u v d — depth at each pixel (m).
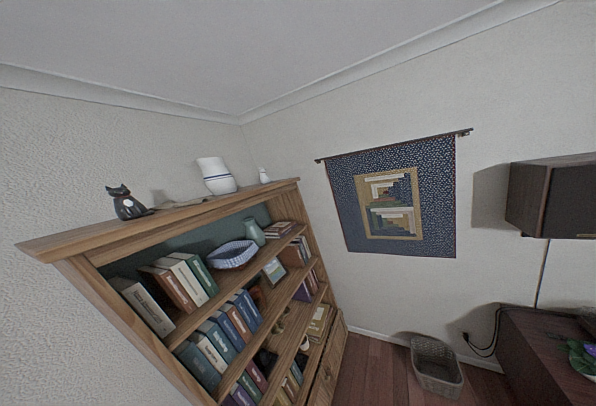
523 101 0.592
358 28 0.508
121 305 0.344
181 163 0.761
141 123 0.653
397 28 0.538
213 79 0.624
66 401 0.449
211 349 0.544
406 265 1.043
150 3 0.339
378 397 1.084
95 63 0.457
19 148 0.432
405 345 1.330
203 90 0.684
